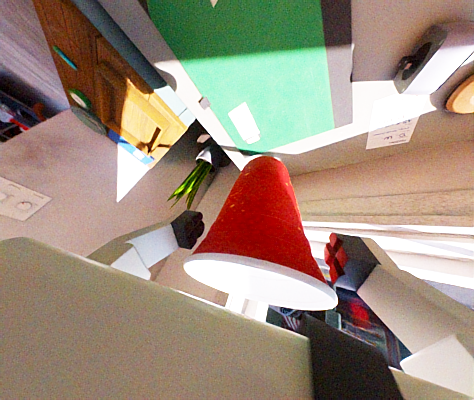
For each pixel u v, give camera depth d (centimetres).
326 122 31.6
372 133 30.8
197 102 40.3
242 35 25.0
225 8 23.1
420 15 18.1
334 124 31.3
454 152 30.4
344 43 21.6
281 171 10.9
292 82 27.9
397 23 19.1
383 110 27.0
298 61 25.1
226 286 10.1
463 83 20.5
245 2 21.8
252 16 22.7
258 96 32.3
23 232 52.3
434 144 28.5
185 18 25.9
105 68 35.3
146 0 25.8
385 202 32.0
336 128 31.8
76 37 33.6
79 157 64.5
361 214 33.6
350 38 21.0
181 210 8.1
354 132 32.0
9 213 50.3
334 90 26.6
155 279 82.5
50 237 56.7
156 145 55.8
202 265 9.1
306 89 28.0
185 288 60.7
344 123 30.4
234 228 6.2
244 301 47.3
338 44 21.9
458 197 25.4
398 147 31.3
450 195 26.2
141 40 32.3
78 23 30.8
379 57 22.0
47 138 58.3
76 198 62.8
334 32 21.1
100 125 58.9
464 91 20.6
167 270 79.7
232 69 29.8
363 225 31.4
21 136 53.8
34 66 155.2
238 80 31.1
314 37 22.2
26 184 53.7
